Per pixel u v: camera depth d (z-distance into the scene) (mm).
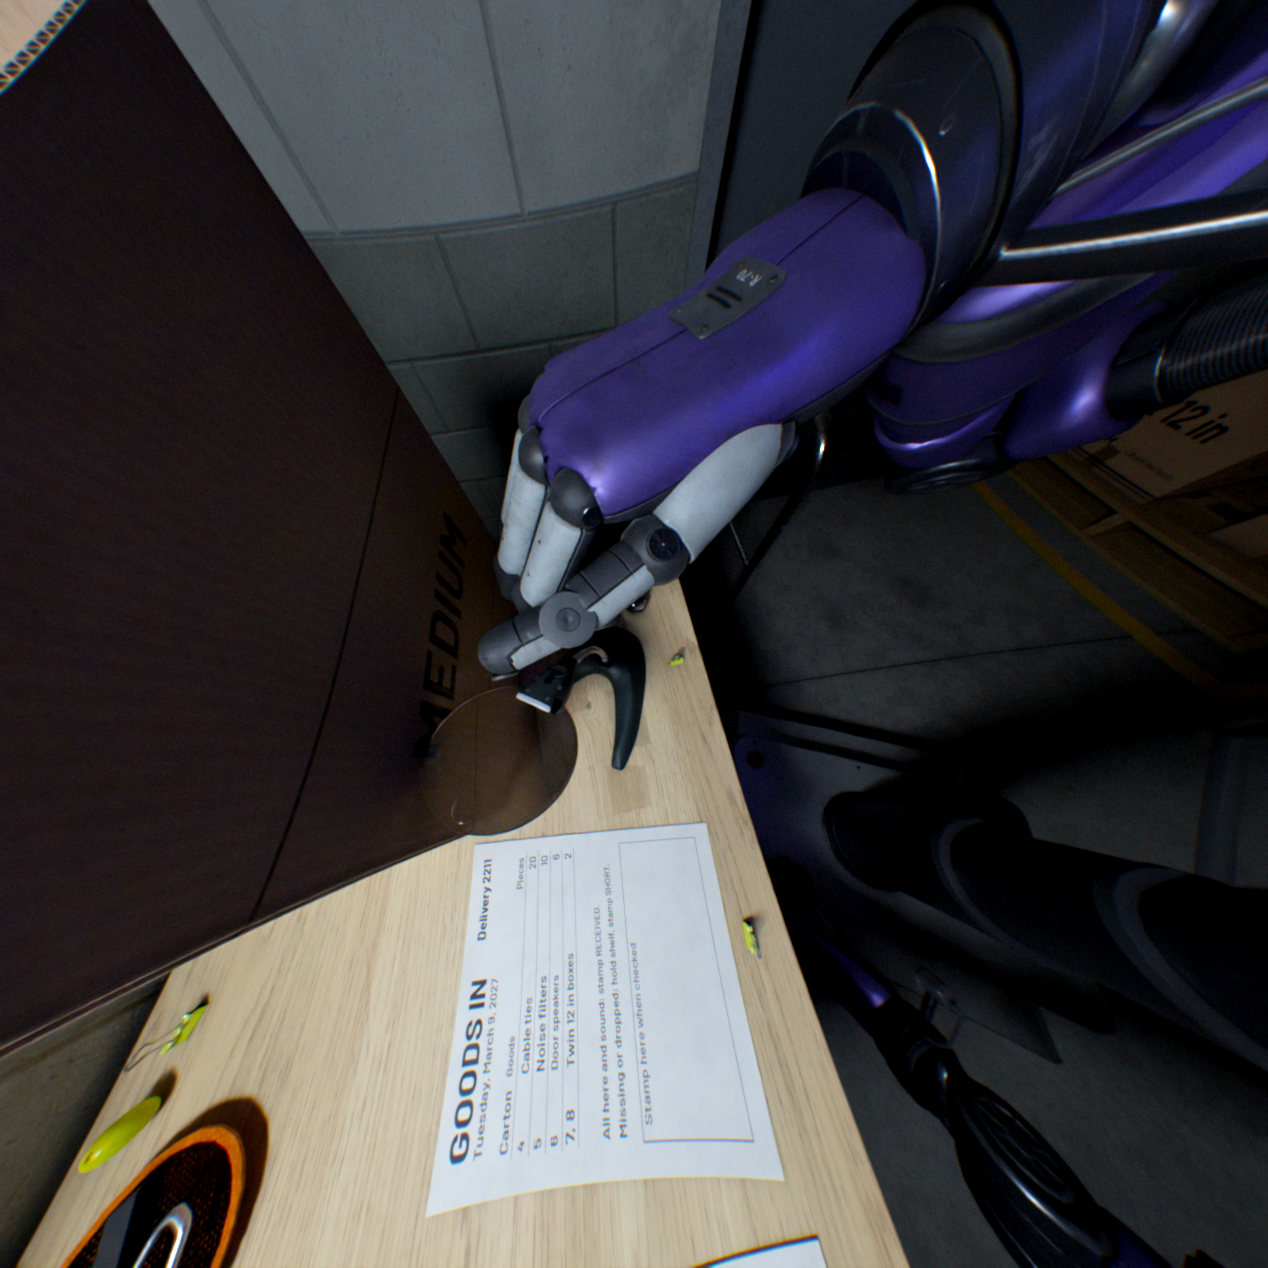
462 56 679
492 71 690
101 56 150
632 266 891
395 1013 356
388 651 213
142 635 114
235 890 130
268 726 141
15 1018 98
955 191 137
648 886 374
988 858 561
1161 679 1274
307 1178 330
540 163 757
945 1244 881
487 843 402
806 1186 306
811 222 153
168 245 147
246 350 162
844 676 1332
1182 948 423
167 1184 331
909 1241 881
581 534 162
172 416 132
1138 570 1414
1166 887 450
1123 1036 975
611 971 350
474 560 370
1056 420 398
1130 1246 442
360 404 224
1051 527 1532
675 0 678
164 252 145
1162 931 433
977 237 147
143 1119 346
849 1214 302
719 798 404
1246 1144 933
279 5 653
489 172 758
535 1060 334
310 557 169
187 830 119
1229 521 1484
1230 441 1271
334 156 738
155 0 658
